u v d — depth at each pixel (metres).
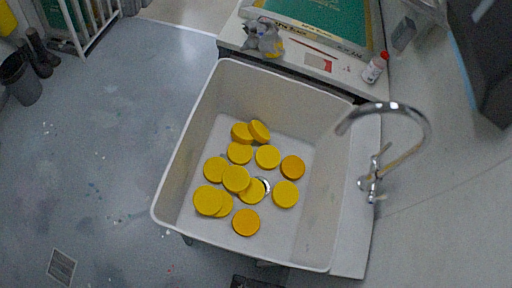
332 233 0.700
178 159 0.742
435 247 0.434
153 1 2.205
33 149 1.423
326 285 0.862
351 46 0.899
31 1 1.365
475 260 0.309
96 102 1.667
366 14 1.098
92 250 1.265
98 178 1.455
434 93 0.604
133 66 1.844
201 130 0.925
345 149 0.828
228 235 0.925
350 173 0.762
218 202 0.884
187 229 0.909
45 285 1.081
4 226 1.144
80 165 1.462
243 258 1.420
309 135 1.097
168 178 0.694
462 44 0.368
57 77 1.693
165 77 1.845
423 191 0.547
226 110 1.107
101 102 1.674
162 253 1.351
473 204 0.369
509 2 0.213
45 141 1.469
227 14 2.249
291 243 0.948
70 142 1.509
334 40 0.894
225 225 0.939
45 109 1.564
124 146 1.575
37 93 1.546
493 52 0.262
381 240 0.656
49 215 1.279
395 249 0.575
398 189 0.666
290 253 0.931
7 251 1.081
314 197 0.943
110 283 1.208
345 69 0.890
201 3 2.273
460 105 0.483
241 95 1.003
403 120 0.748
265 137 1.044
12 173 1.311
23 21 1.390
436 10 0.553
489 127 0.372
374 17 1.041
